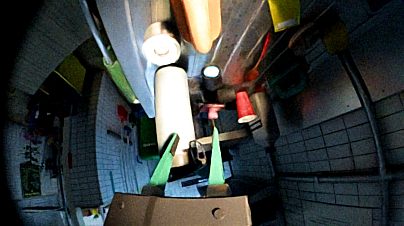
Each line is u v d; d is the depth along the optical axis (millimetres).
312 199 507
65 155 541
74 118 636
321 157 462
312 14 187
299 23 206
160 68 234
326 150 439
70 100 514
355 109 309
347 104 330
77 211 493
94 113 747
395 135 216
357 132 325
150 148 1919
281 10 174
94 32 118
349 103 323
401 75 168
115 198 74
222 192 94
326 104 398
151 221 63
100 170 717
